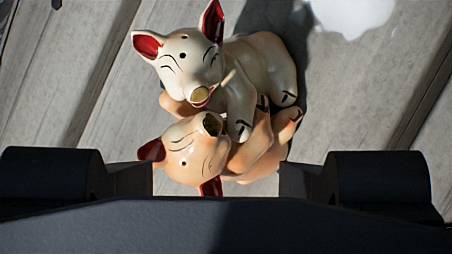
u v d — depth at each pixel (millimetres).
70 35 453
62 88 458
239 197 153
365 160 195
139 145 434
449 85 353
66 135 463
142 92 431
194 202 151
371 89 370
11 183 191
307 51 384
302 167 239
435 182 357
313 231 152
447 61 371
